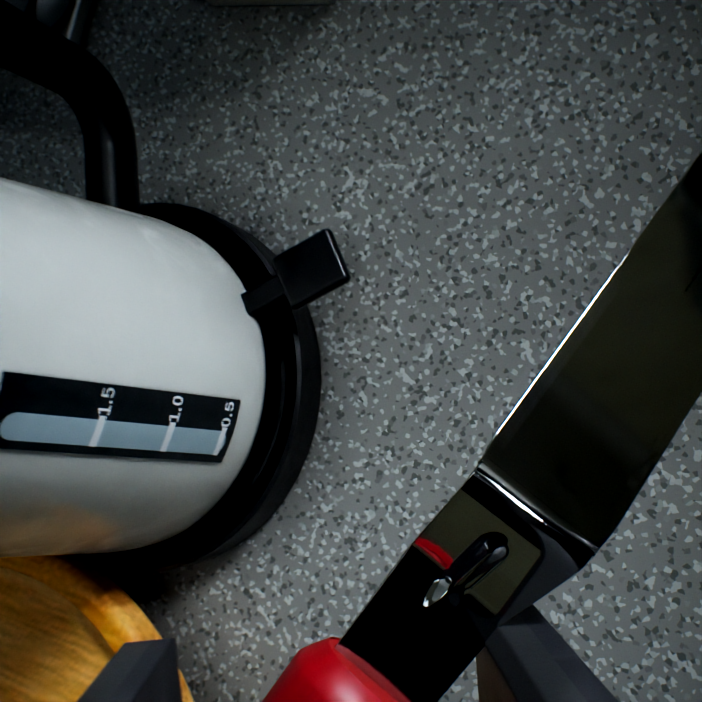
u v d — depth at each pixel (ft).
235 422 1.031
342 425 1.155
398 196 1.159
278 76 1.266
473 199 1.113
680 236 0.371
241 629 1.184
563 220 1.059
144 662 0.336
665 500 0.971
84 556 1.223
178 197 1.319
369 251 1.168
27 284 0.756
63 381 0.779
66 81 1.016
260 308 1.081
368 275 1.165
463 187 1.120
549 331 1.050
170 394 0.915
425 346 1.117
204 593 1.216
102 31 1.428
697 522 0.954
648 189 1.019
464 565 0.335
